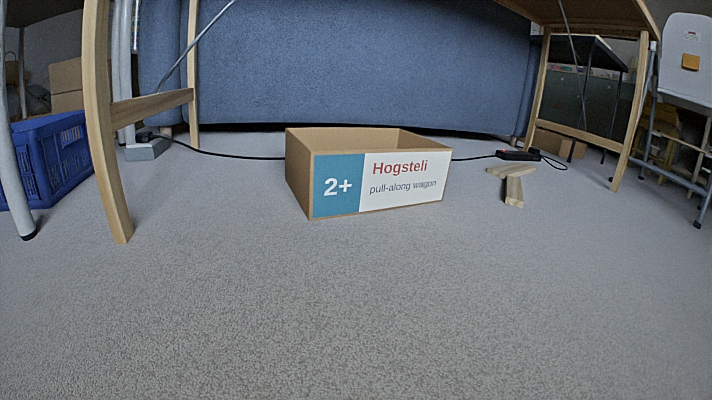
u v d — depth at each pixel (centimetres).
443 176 53.1
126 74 59.9
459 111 110.5
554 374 18.0
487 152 111.9
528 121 126.8
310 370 19.7
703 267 28.3
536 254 38.3
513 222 49.0
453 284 31.6
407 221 46.6
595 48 104.2
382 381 19.2
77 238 28.9
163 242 33.1
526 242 41.9
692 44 48.4
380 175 46.1
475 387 18.2
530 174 85.7
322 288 29.7
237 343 21.1
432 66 98.3
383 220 46.3
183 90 59.6
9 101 139.4
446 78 102.2
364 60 89.9
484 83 108.7
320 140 59.9
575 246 40.7
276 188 55.0
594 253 38.3
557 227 47.9
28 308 14.9
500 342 22.8
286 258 34.1
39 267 20.8
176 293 25.1
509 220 49.7
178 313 22.7
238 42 74.8
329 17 80.1
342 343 22.8
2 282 15.1
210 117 81.7
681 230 48.0
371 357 21.5
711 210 76.2
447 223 46.9
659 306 22.6
